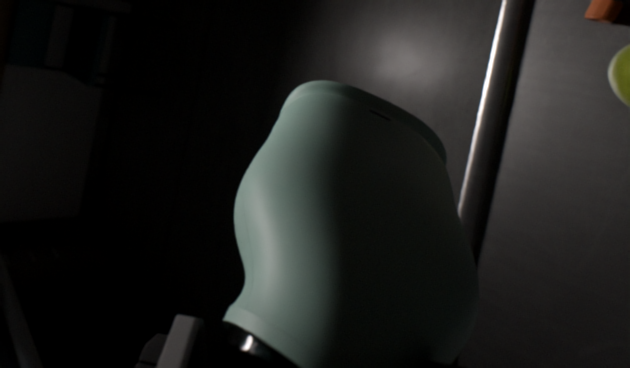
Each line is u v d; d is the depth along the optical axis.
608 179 0.318
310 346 0.084
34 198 2.473
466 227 0.382
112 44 2.623
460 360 0.376
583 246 0.323
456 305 0.097
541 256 0.342
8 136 2.340
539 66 0.361
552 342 0.329
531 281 0.345
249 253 0.115
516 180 0.363
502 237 0.365
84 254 2.203
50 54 2.415
